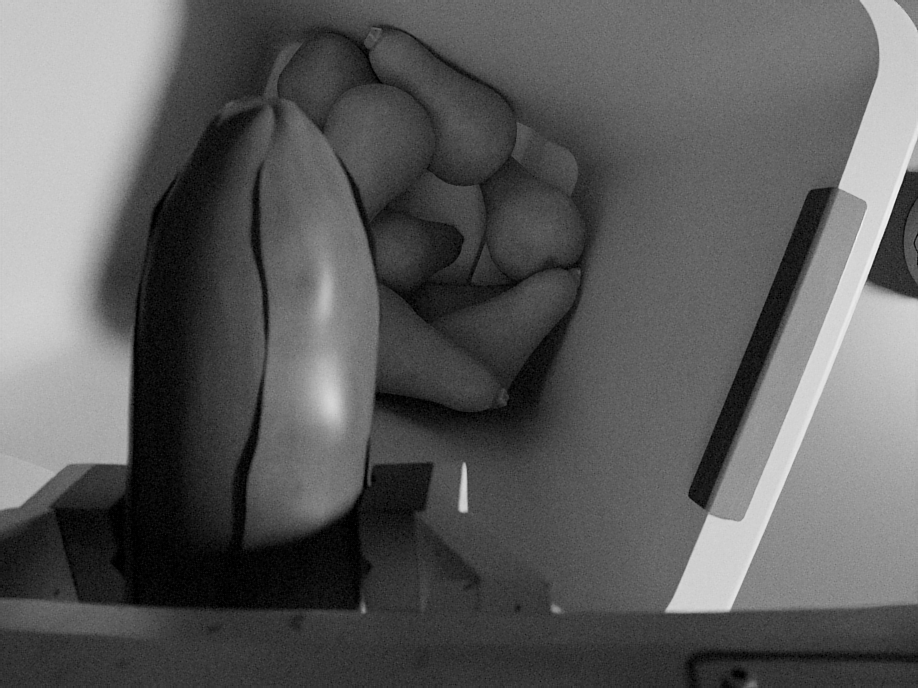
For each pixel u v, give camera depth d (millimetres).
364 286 95
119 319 381
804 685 54
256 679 56
